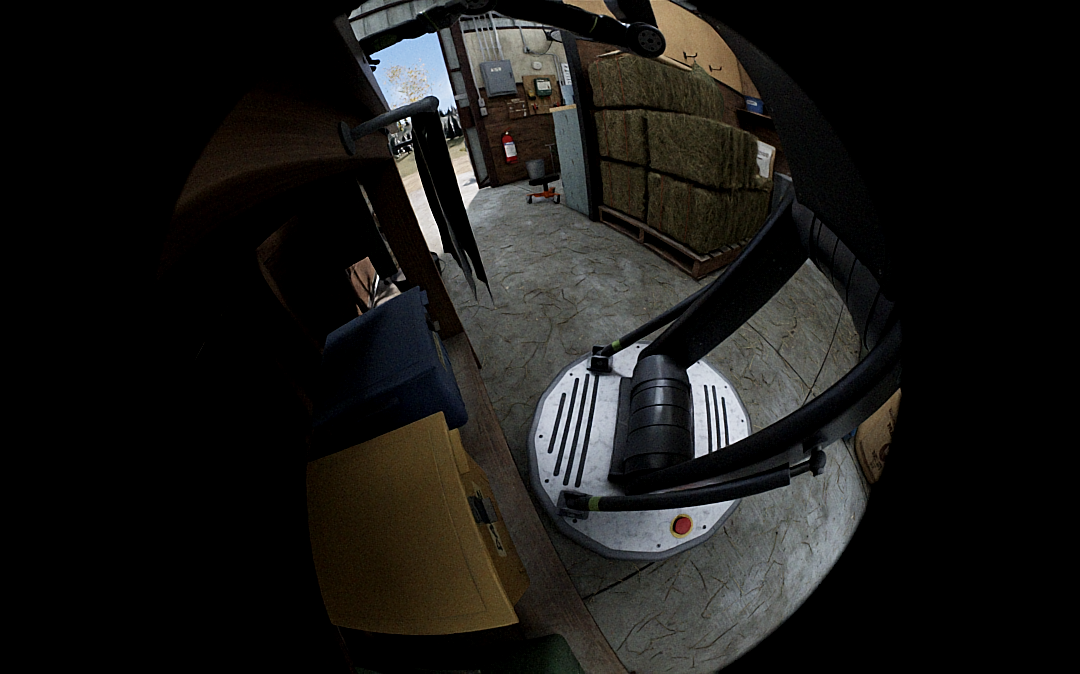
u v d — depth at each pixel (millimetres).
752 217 983
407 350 469
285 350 571
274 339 525
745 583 274
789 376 653
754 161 712
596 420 506
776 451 144
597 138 1288
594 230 1627
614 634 311
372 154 209
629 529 347
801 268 1055
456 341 816
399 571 206
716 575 342
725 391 472
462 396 669
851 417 75
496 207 2339
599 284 1209
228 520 130
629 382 506
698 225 954
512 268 1441
